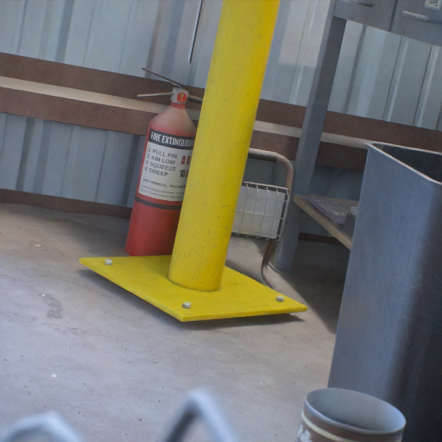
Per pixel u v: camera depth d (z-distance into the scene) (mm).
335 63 3040
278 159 2943
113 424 1936
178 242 2684
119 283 2627
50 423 519
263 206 2899
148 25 3195
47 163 3227
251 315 2609
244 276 2884
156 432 1940
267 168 3385
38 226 3089
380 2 2706
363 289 2046
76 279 2693
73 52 3165
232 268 3081
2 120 3172
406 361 1878
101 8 3154
